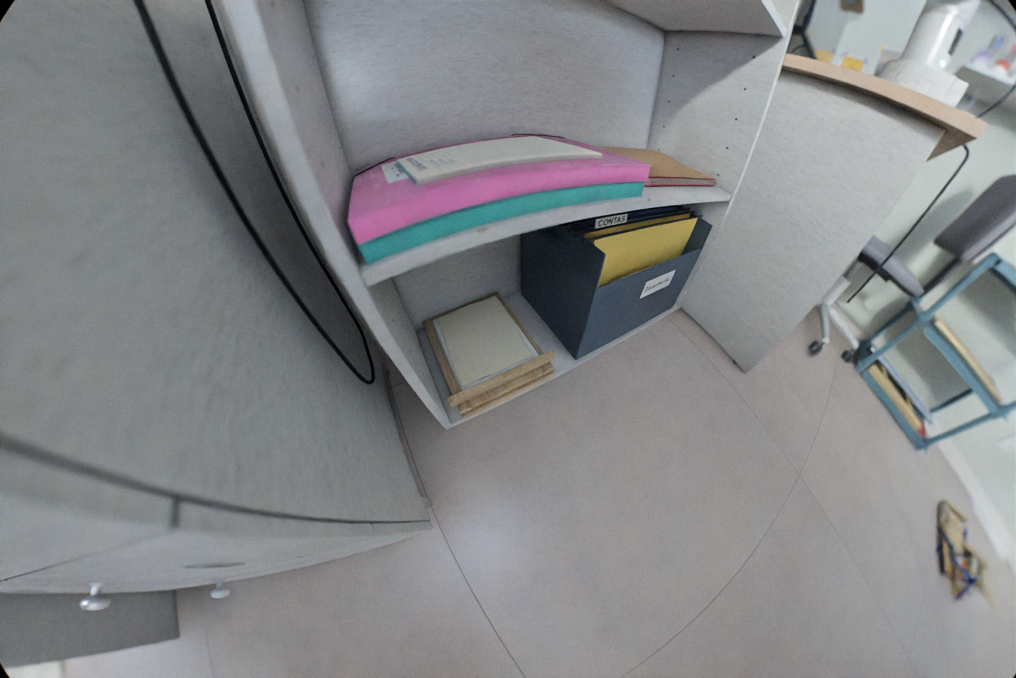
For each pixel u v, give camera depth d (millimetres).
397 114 255
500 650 244
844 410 422
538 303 588
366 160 285
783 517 310
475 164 194
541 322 601
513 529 395
